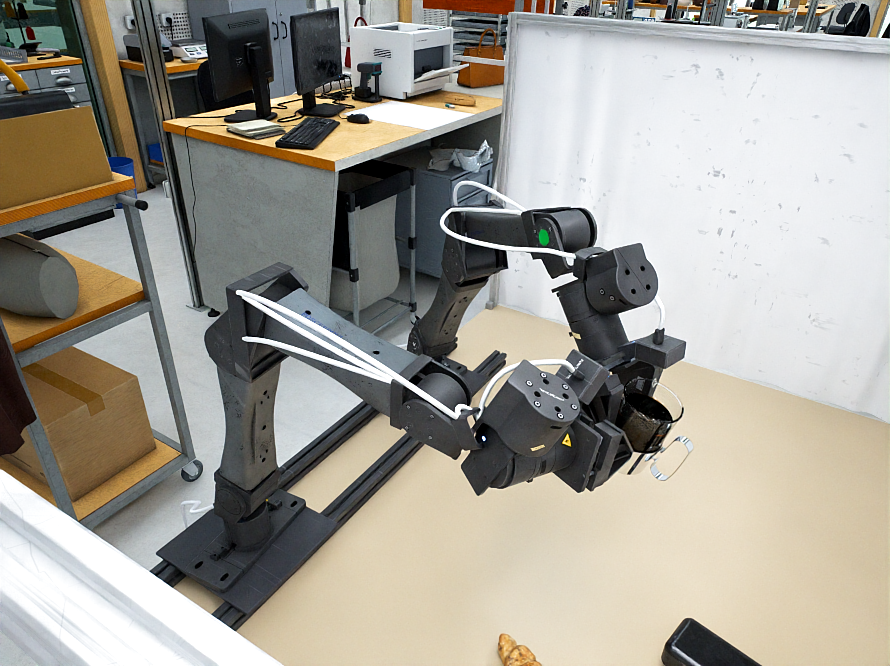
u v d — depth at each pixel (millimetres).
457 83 3885
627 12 6138
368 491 1091
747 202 1293
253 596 893
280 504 1021
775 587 973
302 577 965
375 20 6583
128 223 1767
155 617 125
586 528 1061
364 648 870
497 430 615
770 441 1266
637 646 884
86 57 4376
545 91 1416
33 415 1629
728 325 1424
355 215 2678
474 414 657
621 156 1390
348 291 2846
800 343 1361
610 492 1134
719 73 1227
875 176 1164
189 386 2765
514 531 1051
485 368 1405
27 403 1604
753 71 1195
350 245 2648
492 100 3435
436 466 1178
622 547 1030
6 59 3759
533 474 650
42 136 1530
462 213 975
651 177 1372
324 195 2507
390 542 1025
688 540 1046
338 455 1197
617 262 723
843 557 1026
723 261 1376
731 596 957
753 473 1186
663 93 1291
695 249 1389
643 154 1365
